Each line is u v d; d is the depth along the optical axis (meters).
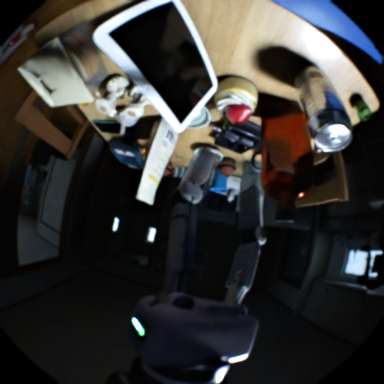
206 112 0.284
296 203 0.600
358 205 0.819
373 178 0.614
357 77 0.057
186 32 0.106
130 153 0.546
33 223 2.581
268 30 0.088
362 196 0.773
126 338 0.862
